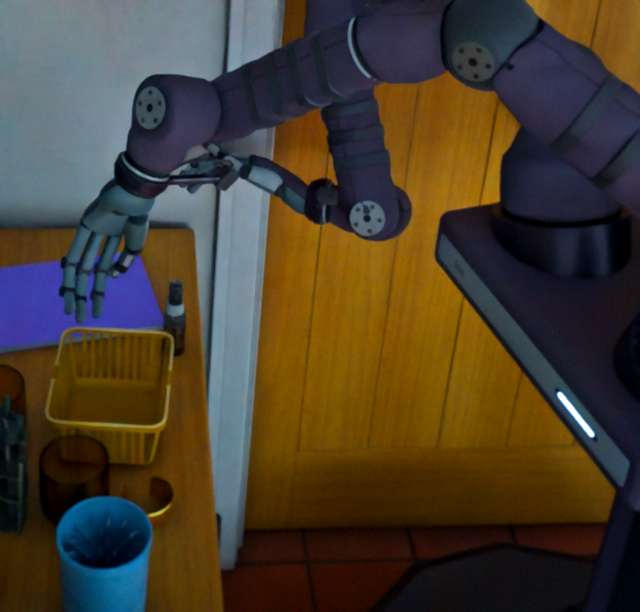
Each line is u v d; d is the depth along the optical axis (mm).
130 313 1773
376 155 1705
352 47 1302
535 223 1533
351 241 2119
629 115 1204
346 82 1325
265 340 2210
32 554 1424
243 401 2161
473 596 2033
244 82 1421
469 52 1222
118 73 1854
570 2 1929
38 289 1807
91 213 1495
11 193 1942
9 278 1824
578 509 2480
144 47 1836
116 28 1818
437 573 2068
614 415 1321
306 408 2296
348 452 2358
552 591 2050
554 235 1508
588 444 1358
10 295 1792
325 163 2039
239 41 1817
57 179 1935
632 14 1949
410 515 2453
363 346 2234
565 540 2471
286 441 2332
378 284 2168
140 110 1419
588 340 1418
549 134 1226
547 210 1516
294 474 2377
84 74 1850
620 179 1212
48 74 1846
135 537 1336
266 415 2297
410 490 2419
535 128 1236
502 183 1569
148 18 1814
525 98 1217
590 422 1349
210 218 1992
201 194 1969
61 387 1655
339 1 1698
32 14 1797
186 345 1738
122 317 1765
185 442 1583
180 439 1587
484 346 2255
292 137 2010
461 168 2066
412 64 1268
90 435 1580
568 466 2419
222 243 1990
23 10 1793
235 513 2292
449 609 2009
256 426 2308
